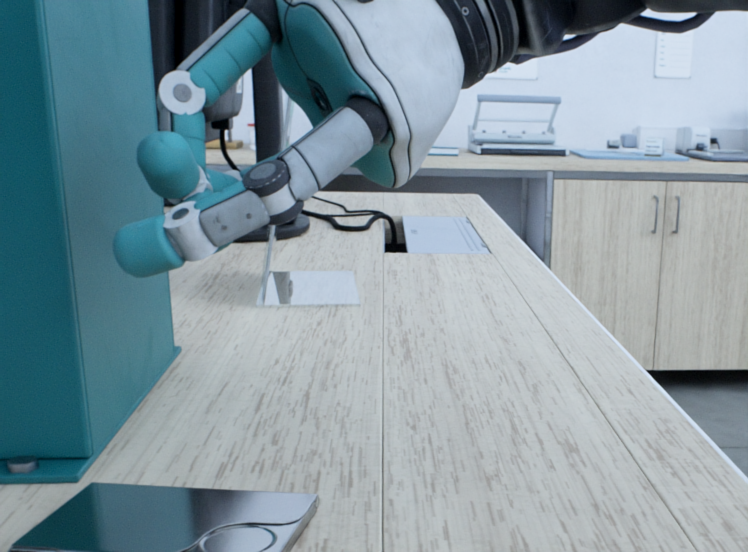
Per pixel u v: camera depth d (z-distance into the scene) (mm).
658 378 4065
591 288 3661
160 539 351
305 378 577
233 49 388
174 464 439
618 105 4140
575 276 3639
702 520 396
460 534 378
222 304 771
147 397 533
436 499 410
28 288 406
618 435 496
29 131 387
